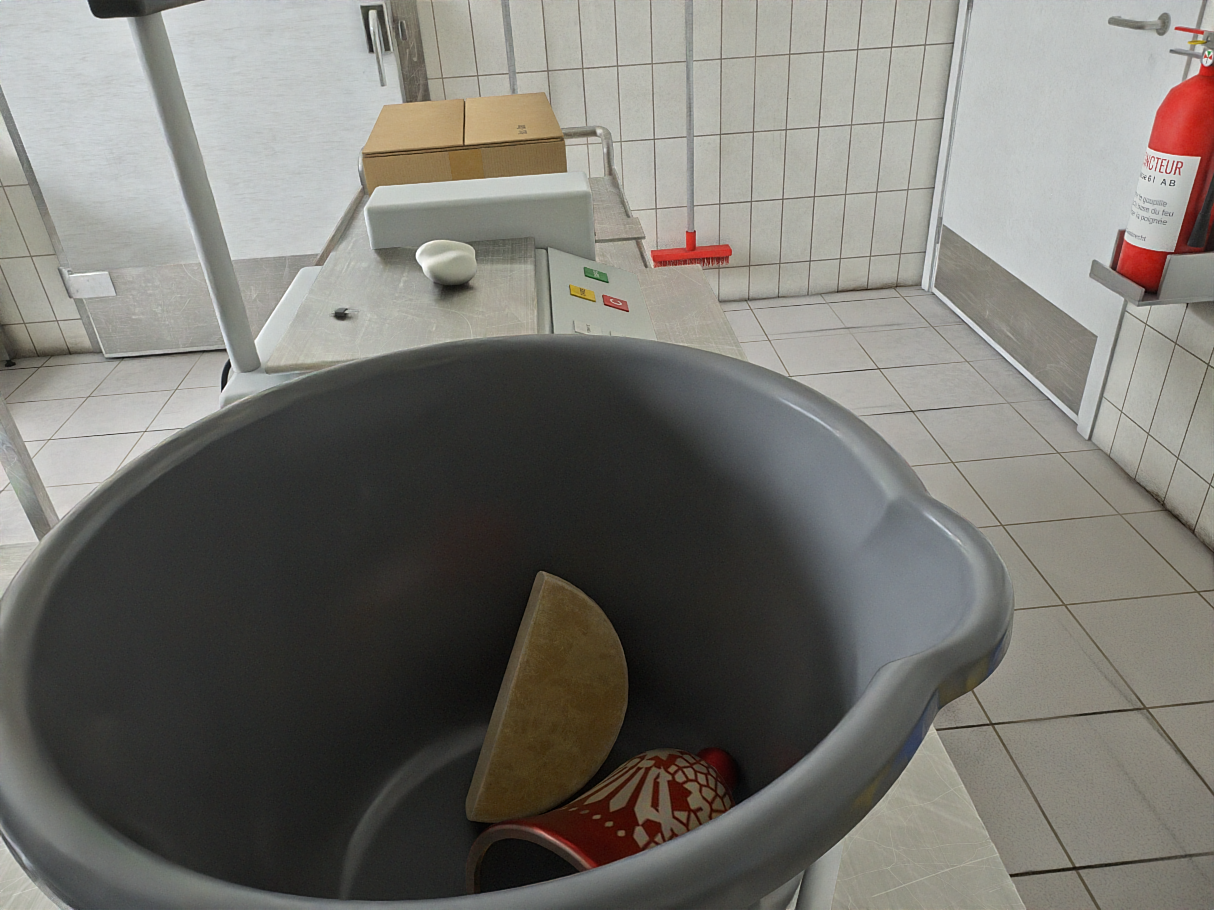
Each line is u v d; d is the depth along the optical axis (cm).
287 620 46.0
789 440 41.8
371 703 51.2
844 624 38.0
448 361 47.8
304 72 290.7
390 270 101.6
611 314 98.9
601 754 49.9
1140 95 218.9
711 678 50.5
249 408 43.2
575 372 48.1
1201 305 204.2
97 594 34.9
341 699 49.5
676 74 309.7
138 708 35.6
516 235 111.3
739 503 45.6
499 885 40.6
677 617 51.1
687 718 53.0
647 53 305.5
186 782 37.5
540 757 48.9
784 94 316.2
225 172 304.7
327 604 47.9
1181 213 189.1
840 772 23.2
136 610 37.1
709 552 48.1
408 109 158.6
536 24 298.0
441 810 51.1
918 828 49.0
